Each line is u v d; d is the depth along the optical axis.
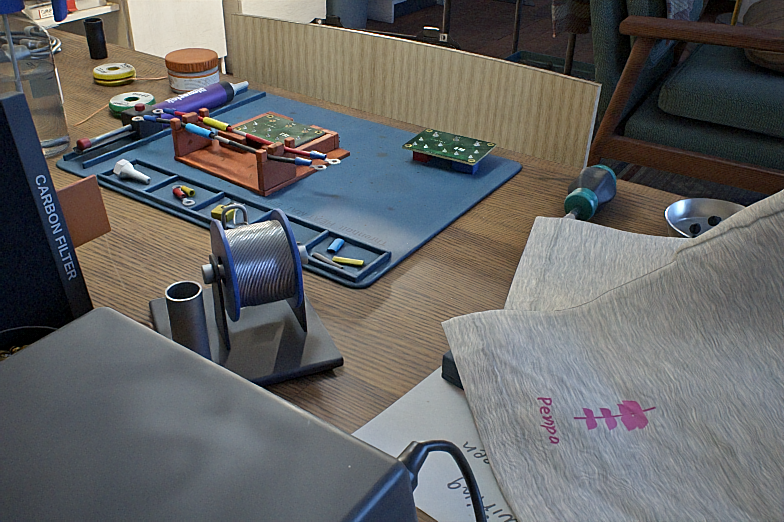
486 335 0.359
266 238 0.369
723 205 0.524
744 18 1.963
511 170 0.587
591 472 0.321
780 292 0.355
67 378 0.229
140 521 0.185
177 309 0.347
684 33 1.583
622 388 0.348
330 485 0.196
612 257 0.465
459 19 3.925
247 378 0.368
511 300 0.432
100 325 0.252
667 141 1.794
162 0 2.671
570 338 0.370
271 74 0.807
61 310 0.380
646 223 0.524
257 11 3.007
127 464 0.200
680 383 0.346
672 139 1.785
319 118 0.673
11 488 0.193
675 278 0.369
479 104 0.695
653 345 0.364
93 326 0.252
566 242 0.476
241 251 0.363
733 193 2.229
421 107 0.734
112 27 2.641
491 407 0.338
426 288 0.451
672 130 1.782
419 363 0.391
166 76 0.773
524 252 0.474
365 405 0.364
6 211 0.347
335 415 0.357
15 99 0.340
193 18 2.811
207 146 0.607
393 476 0.200
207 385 0.228
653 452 0.329
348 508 0.189
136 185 0.555
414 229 0.504
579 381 0.348
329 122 0.665
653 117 1.835
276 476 0.198
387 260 0.471
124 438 0.208
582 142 0.641
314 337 0.396
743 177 1.680
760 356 0.352
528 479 0.320
